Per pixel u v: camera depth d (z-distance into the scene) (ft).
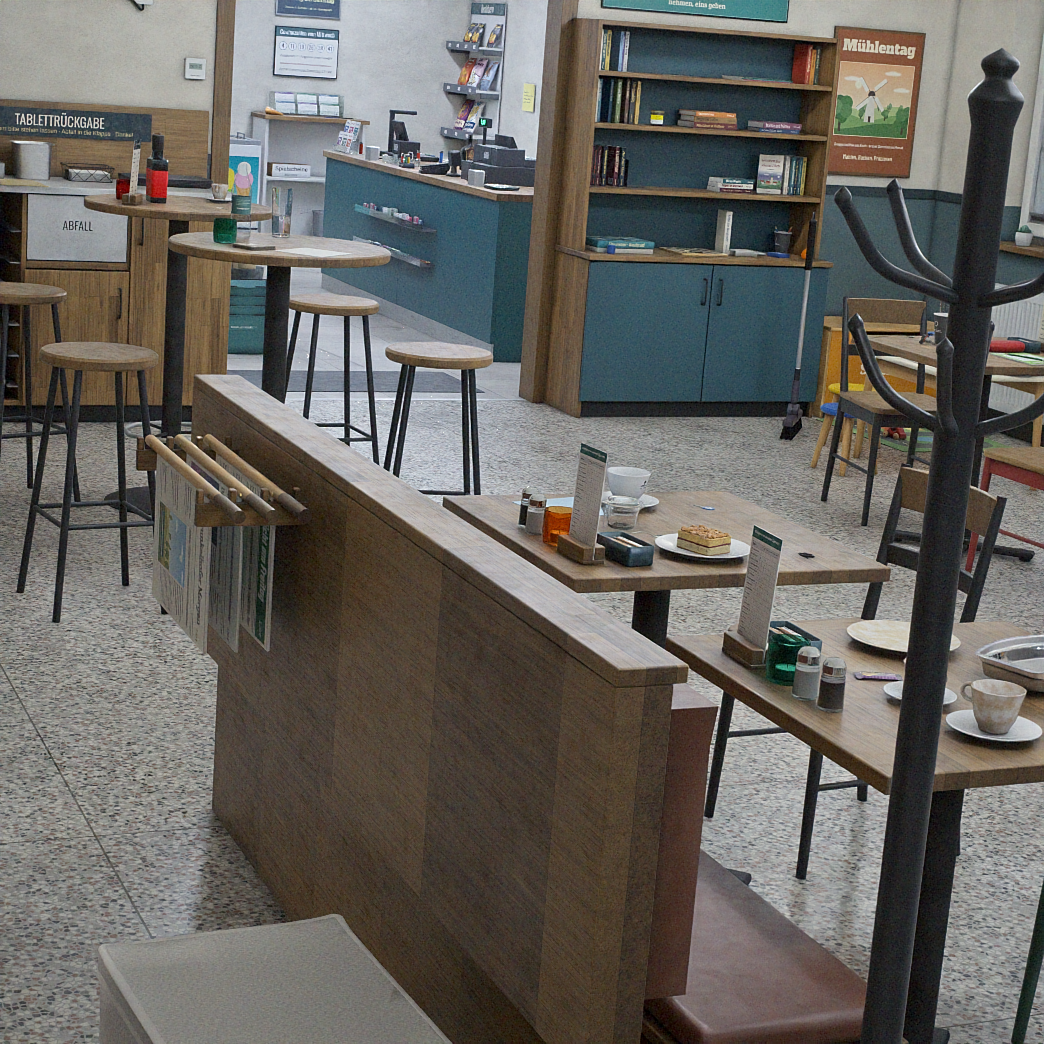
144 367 19.624
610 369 32.561
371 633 11.114
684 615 21.596
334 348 37.830
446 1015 10.938
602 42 32.143
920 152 35.422
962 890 14.862
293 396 32.621
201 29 30.255
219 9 30.238
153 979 10.158
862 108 34.719
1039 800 16.843
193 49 30.277
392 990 10.236
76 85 29.756
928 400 27.053
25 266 28.384
